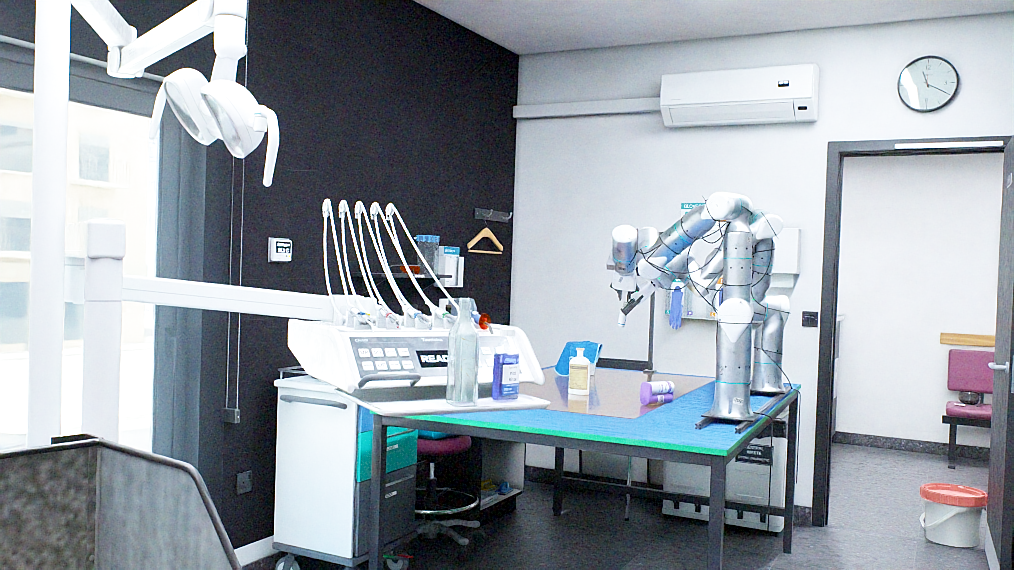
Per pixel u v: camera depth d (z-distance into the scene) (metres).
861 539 4.683
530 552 4.281
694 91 5.004
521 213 5.737
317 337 2.064
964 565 4.309
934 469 6.494
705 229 3.273
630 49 5.392
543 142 5.662
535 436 2.969
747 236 3.215
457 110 5.074
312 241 3.985
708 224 3.251
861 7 4.484
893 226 7.202
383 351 1.997
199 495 0.635
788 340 4.976
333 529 3.561
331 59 4.051
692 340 5.227
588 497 5.354
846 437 7.364
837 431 7.397
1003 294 4.160
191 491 0.641
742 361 3.149
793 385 4.347
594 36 5.215
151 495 0.674
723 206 3.170
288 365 3.875
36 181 1.809
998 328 4.338
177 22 2.079
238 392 3.611
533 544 4.406
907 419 7.162
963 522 4.587
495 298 5.587
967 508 4.564
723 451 2.695
